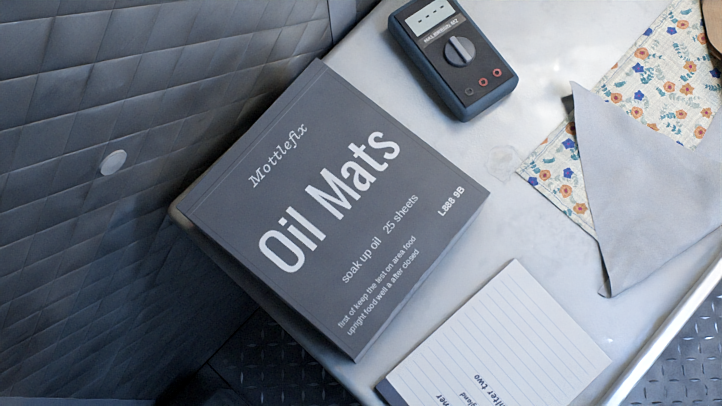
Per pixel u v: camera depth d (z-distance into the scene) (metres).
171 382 1.510
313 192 0.750
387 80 0.882
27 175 0.614
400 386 0.778
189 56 0.681
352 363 0.792
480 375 0.781
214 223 0.741
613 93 0.875
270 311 0.812
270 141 0.765
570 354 0.787
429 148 0.763
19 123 0.559
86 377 1.081
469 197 0.749
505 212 0.838
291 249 0.734
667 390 1.615
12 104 0.538
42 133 0.590
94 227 0.771
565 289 0.814
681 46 0.889
